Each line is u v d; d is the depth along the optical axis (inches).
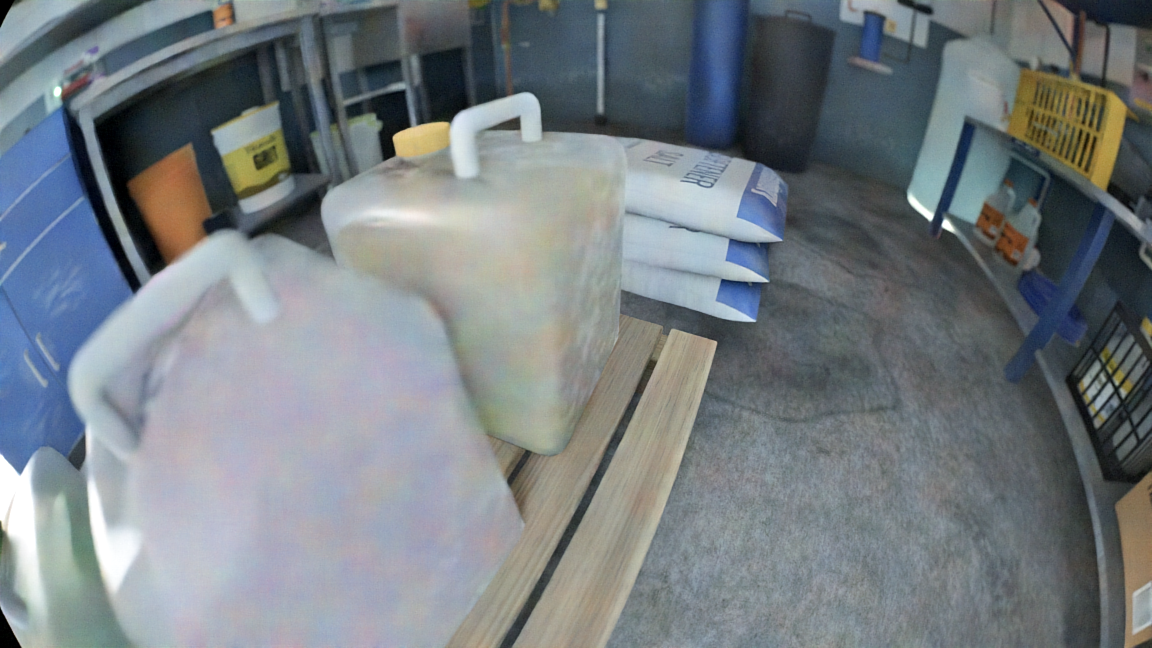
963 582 12.97
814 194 61.06
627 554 14.64
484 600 12.76
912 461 21.16
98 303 15.65
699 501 20.97
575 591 13.32
